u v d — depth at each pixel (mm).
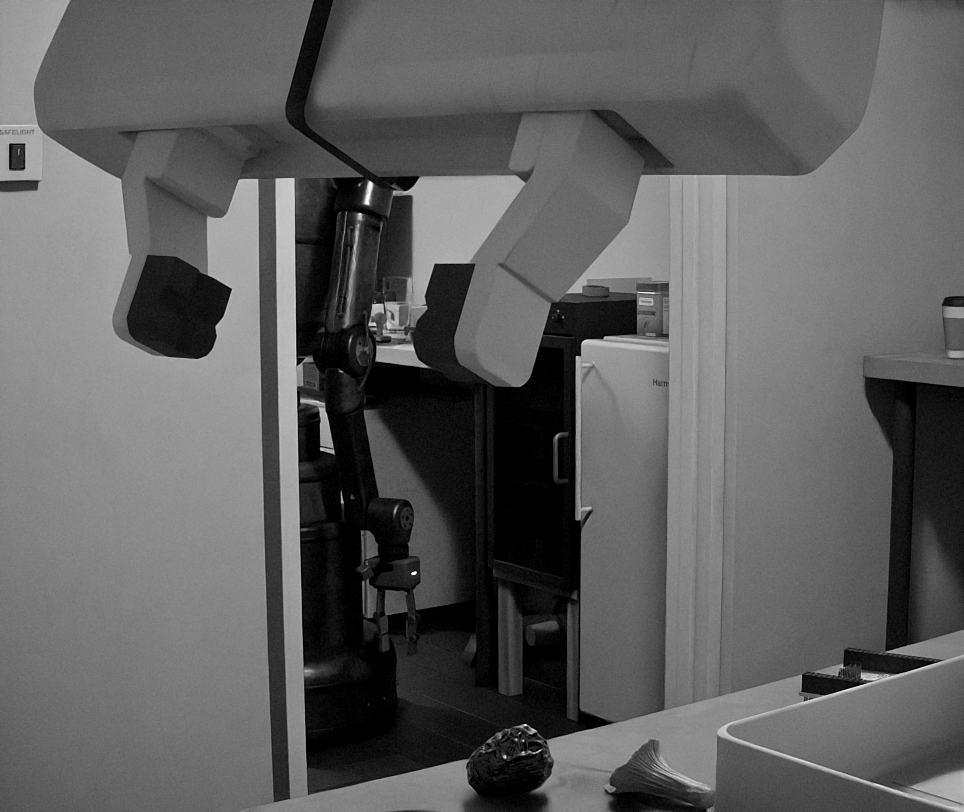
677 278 2838
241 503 2281
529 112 302
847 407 2998
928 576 3189
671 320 2858
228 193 373
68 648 2143
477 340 293
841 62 284
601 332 3613
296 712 2361
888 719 630
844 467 3007
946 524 3208
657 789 632
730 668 2880
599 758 690
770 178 2830
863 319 3004
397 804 636
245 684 2308
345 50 325
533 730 646
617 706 3506
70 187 2090
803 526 2955
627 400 3415
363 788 654
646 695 3429
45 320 2087
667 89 278
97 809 2184
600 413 3486
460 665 4152
